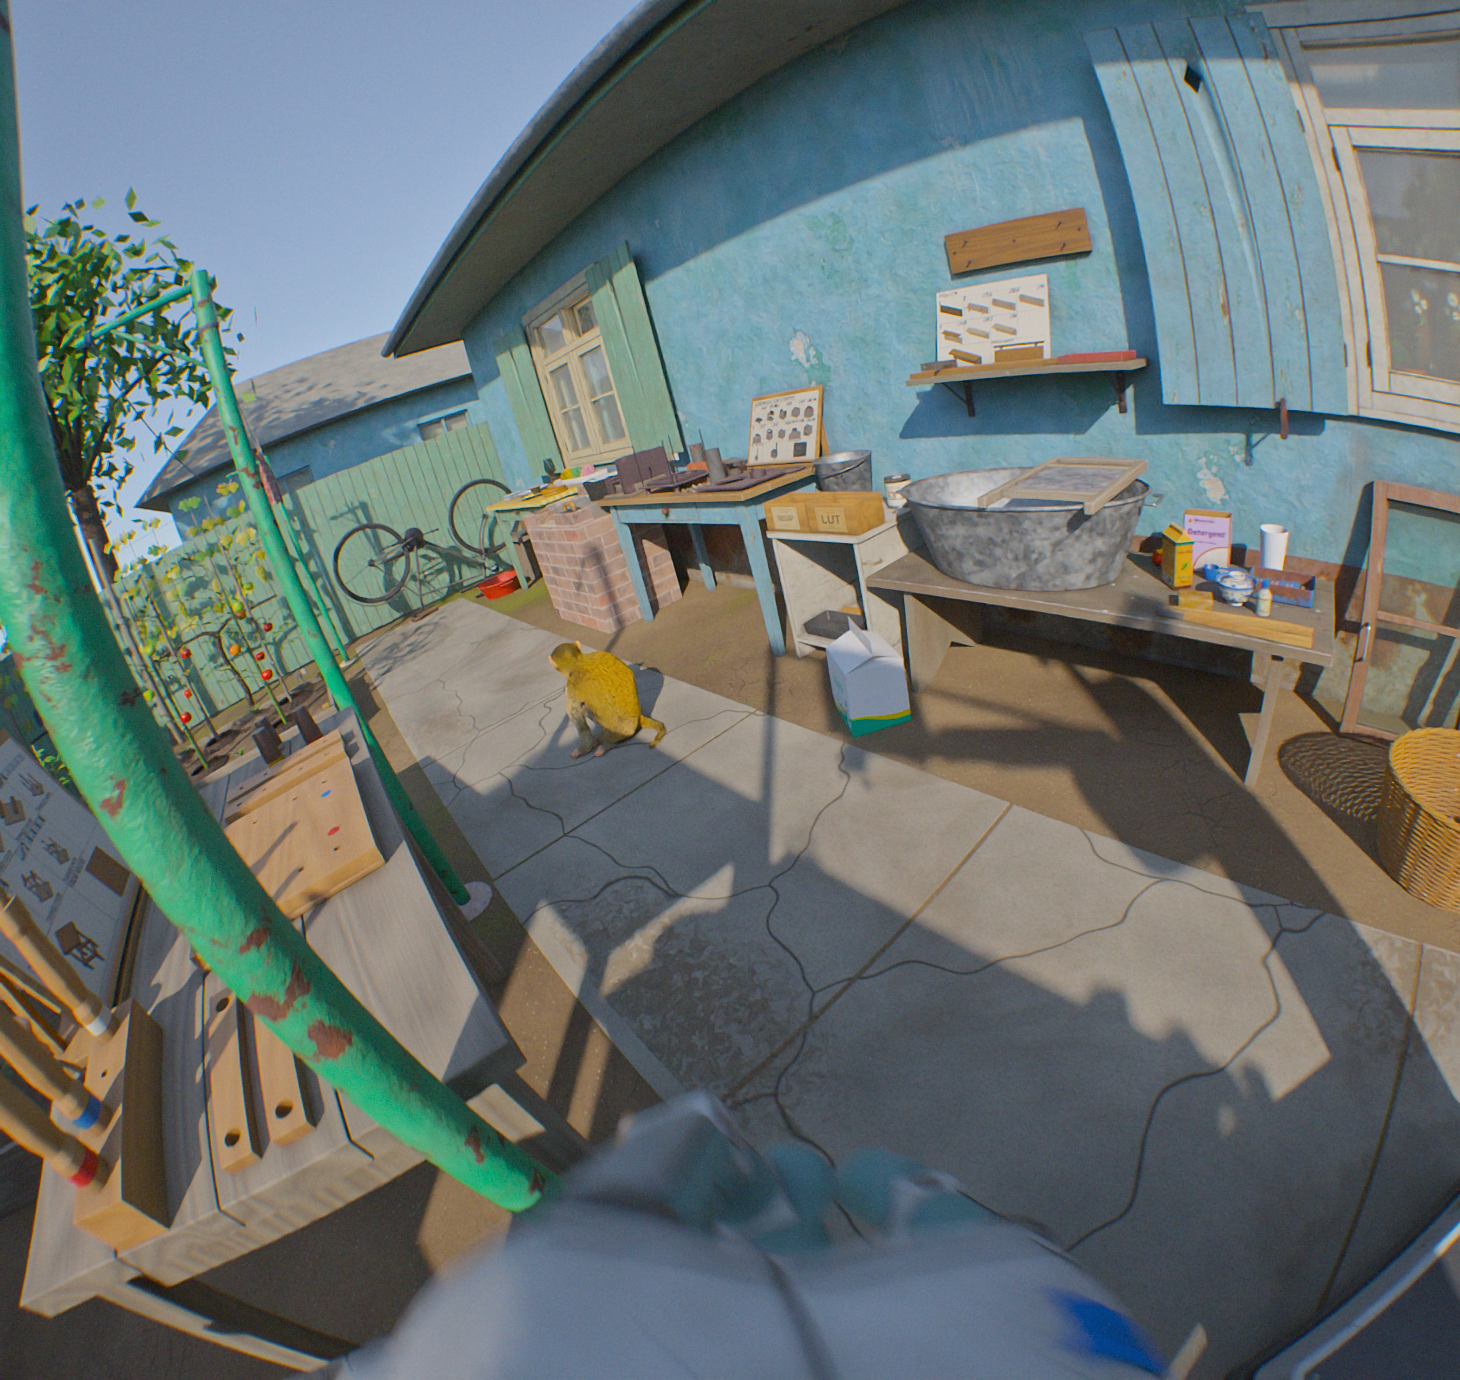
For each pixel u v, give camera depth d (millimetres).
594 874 1625
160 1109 283
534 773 2192
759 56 1564
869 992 1113
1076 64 1032
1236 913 969
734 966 1251
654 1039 1117
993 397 1893
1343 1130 482
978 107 1335
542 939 1433
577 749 2224
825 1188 105
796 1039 1056
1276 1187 476
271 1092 309
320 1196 304
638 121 1957
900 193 1712
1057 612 1507
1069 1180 665
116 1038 300
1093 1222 585
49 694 131
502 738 2515
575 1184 57
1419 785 876
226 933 189
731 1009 1151
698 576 3834
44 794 494
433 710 2999
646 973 1281
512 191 2311
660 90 1716
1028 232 1473
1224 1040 757
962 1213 91
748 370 2685
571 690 2146
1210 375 1239
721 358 2772
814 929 1295
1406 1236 231
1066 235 1394
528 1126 415
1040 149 1297
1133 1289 455
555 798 2012
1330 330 922
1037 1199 657
